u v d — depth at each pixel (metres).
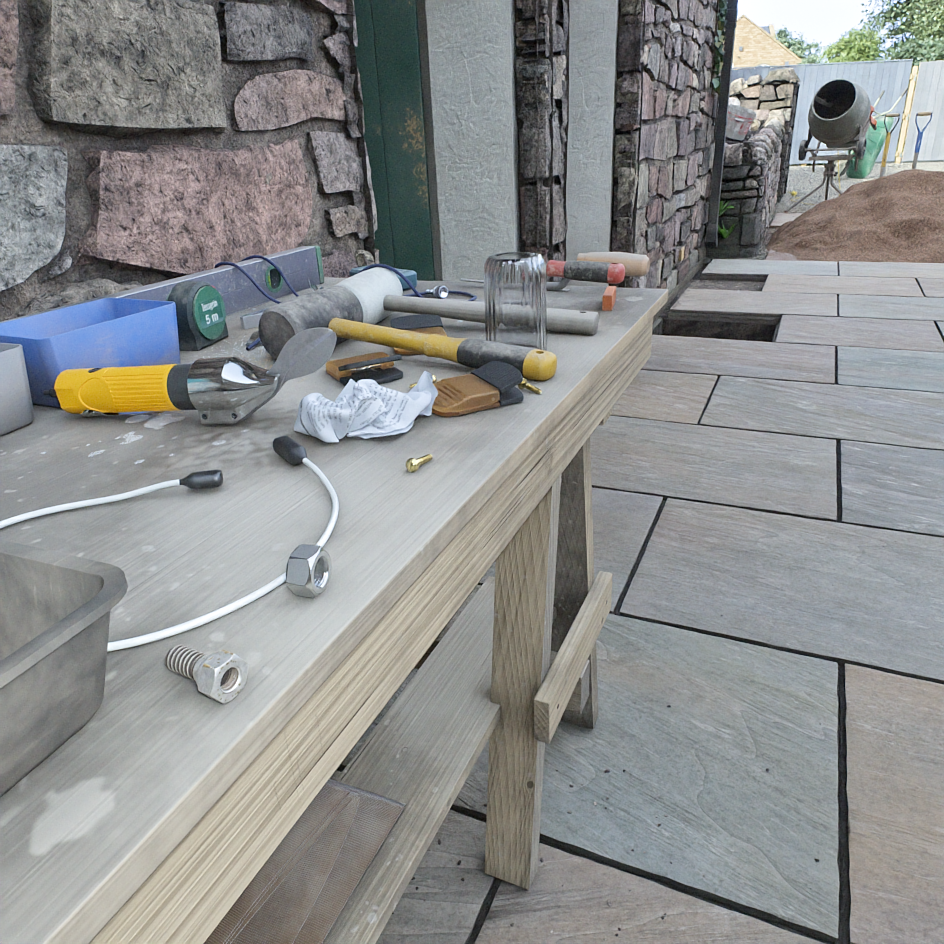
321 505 0.475
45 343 0.646
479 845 1.119
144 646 0.348
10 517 0.481
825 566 1.765
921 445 2.380
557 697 0.948
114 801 0.266
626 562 1.824
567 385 0.673
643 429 2.621
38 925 0.224
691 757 1.255
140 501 0.493
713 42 4.889
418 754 0.910
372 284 0.887
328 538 0.435
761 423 2.618
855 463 2.281
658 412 2.771
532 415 0.606
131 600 0.385
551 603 0.941
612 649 1.527
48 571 0.308
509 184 2.368
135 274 0.983
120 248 0.939
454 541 0.487
